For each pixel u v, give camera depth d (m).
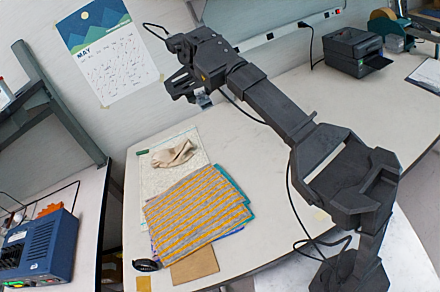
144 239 0.587
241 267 0.429
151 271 0.489
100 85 0.888
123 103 0.958
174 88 0.439
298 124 0.250
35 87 0.679
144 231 0.612
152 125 1.049
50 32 0.716
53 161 1.007
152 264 0.467
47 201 0.949
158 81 0.948
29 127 0.820
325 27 0.991
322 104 0.757
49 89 0.785
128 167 0.920
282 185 0.568
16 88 0.775
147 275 0.484
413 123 0.494
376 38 0.688
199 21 0.787
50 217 0.666
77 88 0.866
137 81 0.923
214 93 1.042
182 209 0.591
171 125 1.074
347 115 0.659
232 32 0.912
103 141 1.026
